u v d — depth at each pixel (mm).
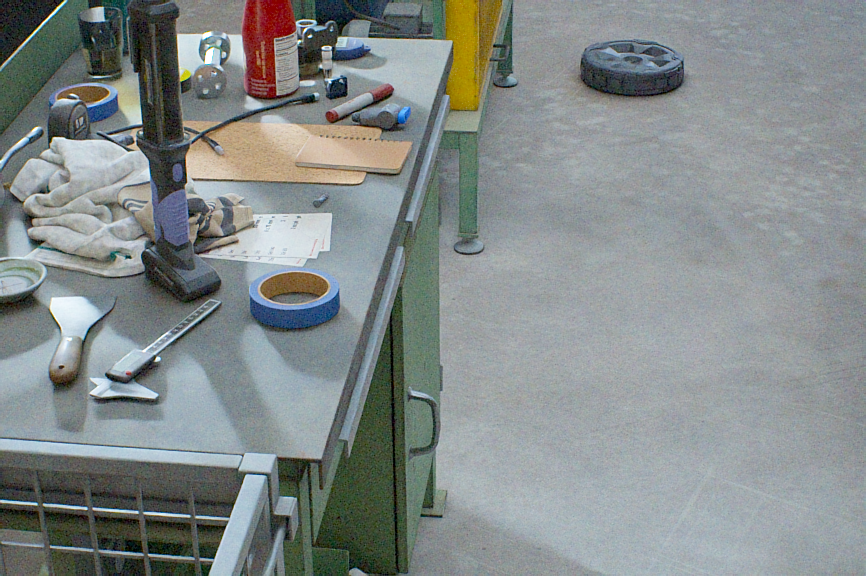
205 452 1667
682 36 5256
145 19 1815
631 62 4915
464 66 3856
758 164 4382
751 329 3614
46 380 1788
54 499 1825
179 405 1743
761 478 3118
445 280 3825
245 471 1513
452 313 3690
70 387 1776
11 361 1824
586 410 3336
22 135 2387
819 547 2924
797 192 4229
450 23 3813
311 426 1707
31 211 2109
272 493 1522
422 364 2630
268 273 1948
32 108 2479
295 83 2503
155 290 1967
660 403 3356
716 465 3159
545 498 3073
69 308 1923
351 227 2109
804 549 2921
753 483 3104
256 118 2427
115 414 1728
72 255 2039
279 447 1673
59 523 1840
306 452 1665
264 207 2163
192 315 1897
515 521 3012
